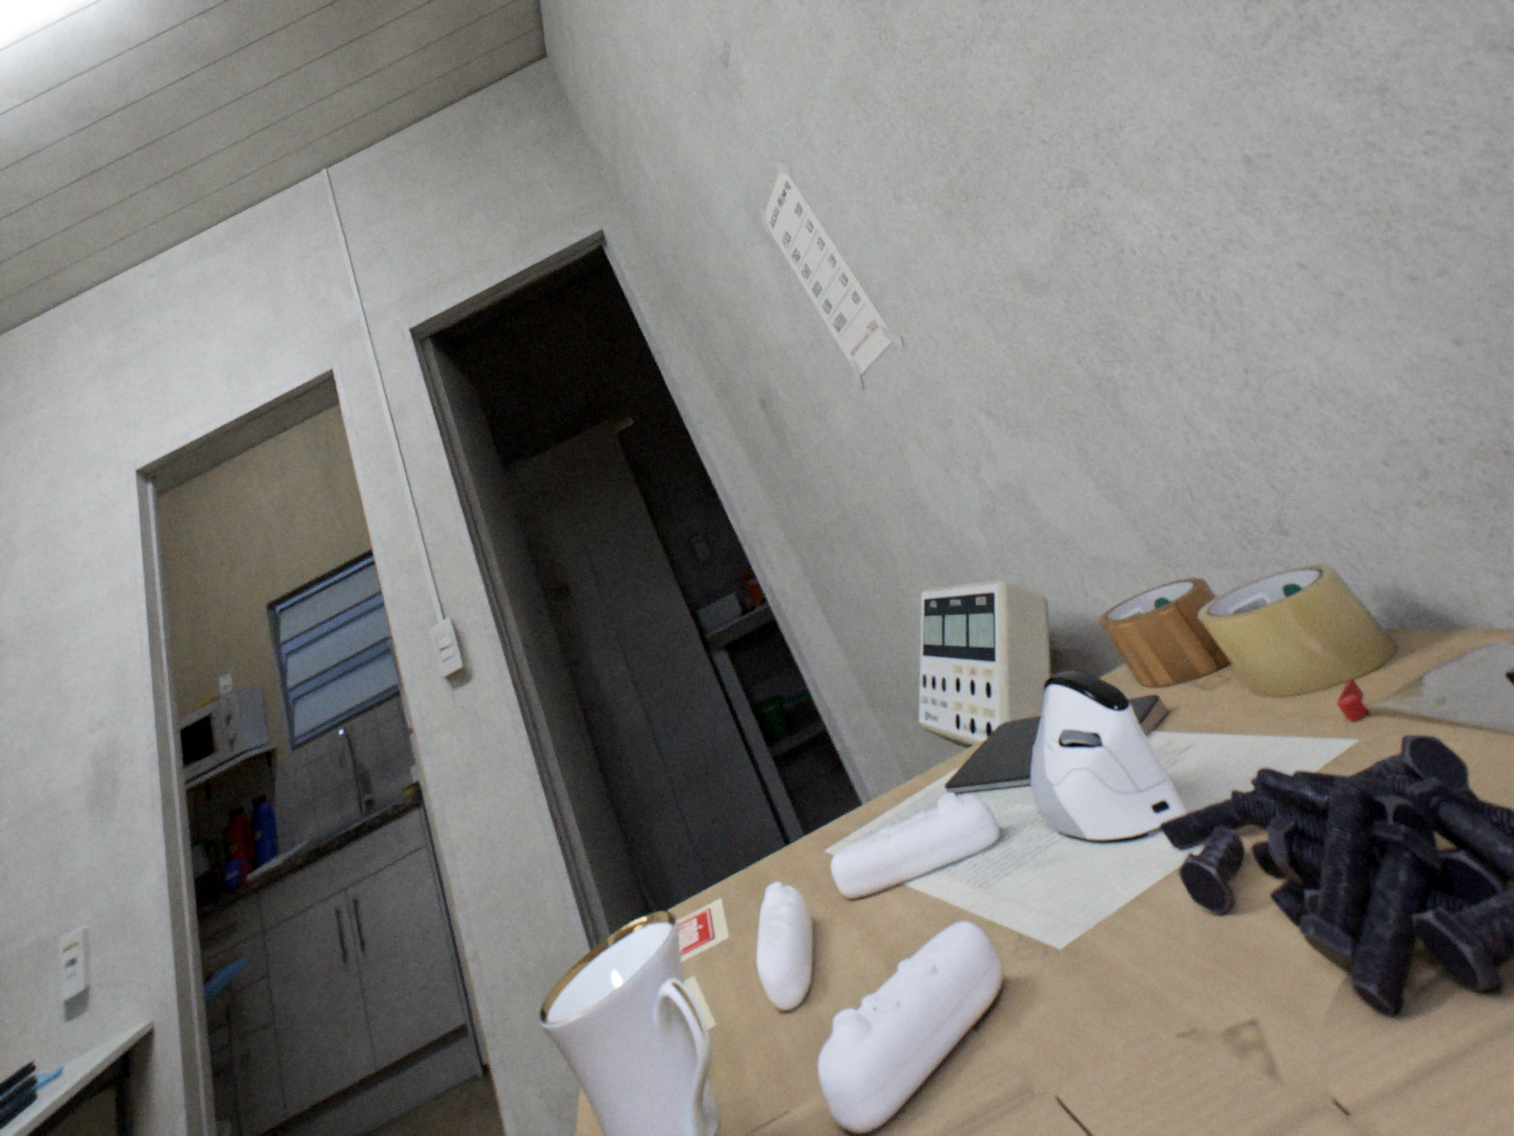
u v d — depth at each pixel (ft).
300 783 13.646
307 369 8.953
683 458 14.782
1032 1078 1.091
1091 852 1.538
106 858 7.099
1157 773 1.504
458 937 10.680
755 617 11.884
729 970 1.826
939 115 2.781
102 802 7.321
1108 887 1.407
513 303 16.510
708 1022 1.652
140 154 8.664
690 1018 1.142
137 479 8.813
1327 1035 0.919
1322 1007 0.971
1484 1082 0.788
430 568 7.636
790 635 6.920
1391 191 1.515
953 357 3.262
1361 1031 0.903
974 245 2.853
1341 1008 0.943
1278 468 1.969
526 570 9.517
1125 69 1.987
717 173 5.343
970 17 2.457
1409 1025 0.881
